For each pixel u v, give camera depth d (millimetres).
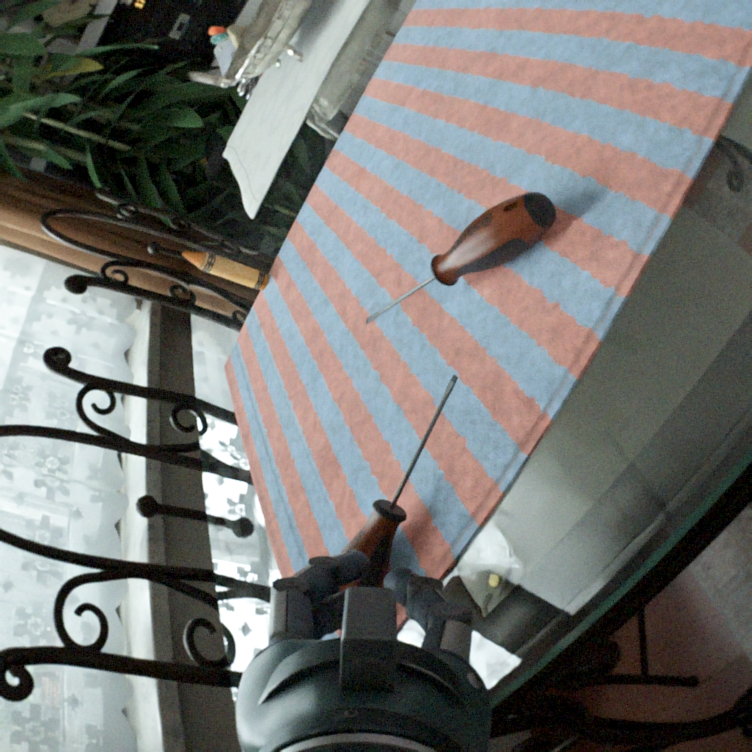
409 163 438
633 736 459
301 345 503
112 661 433
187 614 858
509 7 383
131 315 1446
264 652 188
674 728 612
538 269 294
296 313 531
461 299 340
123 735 608
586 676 319
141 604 787
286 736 140
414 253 396
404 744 133
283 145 738
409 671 165
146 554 825
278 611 219
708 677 817
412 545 315
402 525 326
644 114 257
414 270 390
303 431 456
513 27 372
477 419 302
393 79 512
